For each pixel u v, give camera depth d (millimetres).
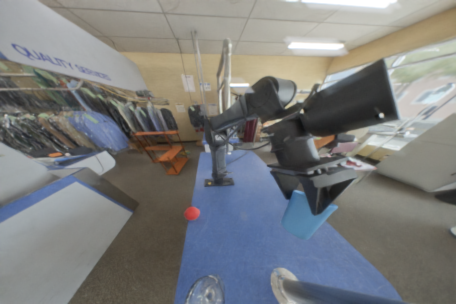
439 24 1478
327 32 1793
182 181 1821
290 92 156
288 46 2043
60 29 1141
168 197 1494
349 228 1061
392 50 1865
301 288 184
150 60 2360
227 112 240
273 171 222
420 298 670
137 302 681
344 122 106
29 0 952
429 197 1388
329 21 1561
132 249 943
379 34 1878
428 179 1425
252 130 3025
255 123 2928
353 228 1060
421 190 1504
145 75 2523
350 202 1346
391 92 79
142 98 1997
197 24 1553
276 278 268
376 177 1797
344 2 1196
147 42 1934
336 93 104
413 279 743
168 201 1429
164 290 724
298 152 156
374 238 977
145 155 2919
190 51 2271
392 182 1672
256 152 2930
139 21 1476
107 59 1664
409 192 1475
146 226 1127
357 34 1863
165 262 857
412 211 1213
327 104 111
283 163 178
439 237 972
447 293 685
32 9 963
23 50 886
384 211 1221
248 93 182
